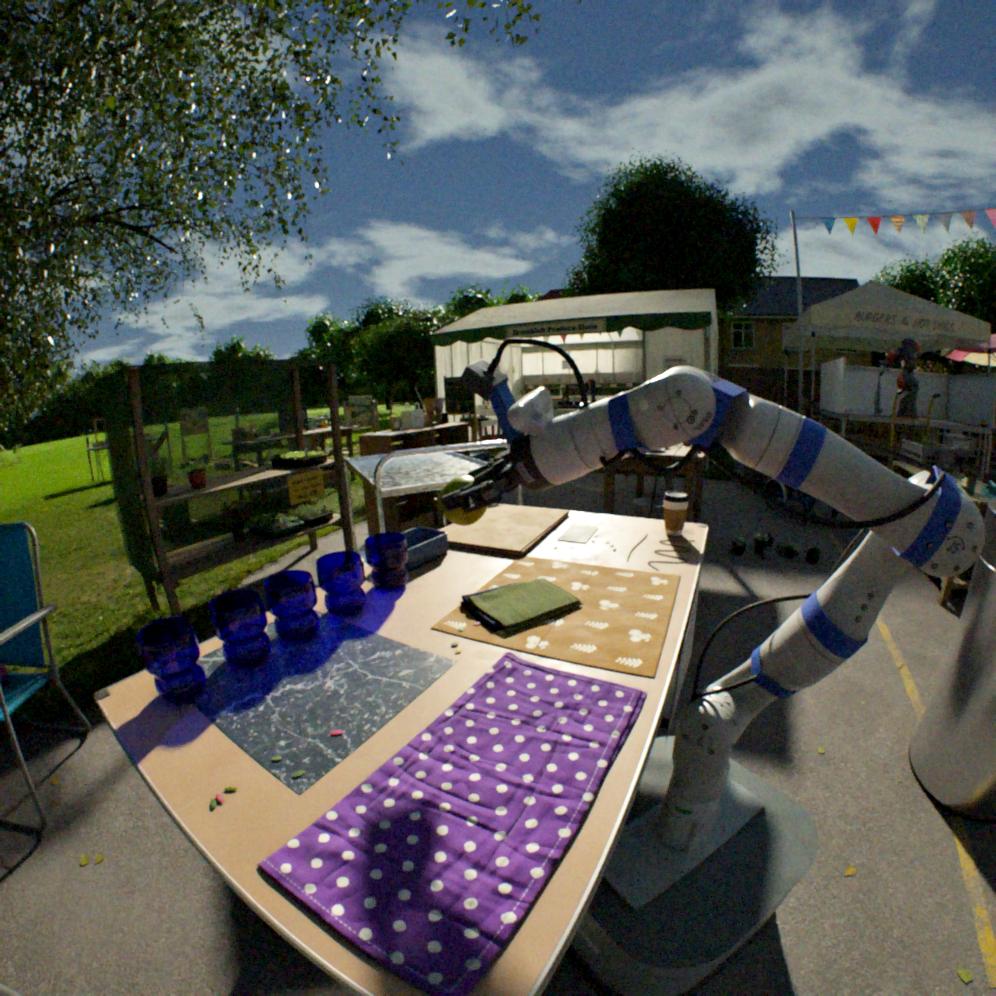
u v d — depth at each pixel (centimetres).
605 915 49.5
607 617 71.3
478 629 69.5
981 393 294.6
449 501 56.3
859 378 435.7
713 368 552.2
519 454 50.8
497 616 70.7
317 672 57.2
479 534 112.4
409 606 78.0
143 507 169.5
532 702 51.1
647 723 46.1
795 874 48.5
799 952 46.9
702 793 55.5
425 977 18.8
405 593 83.3
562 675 56.1
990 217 221.0
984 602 70.0
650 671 55.8
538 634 67.4
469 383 50.2
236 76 299.0
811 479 36.4
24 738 89.8
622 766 40.0
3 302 156.3
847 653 40.4
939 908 40.0
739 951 51.1
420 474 179.2
